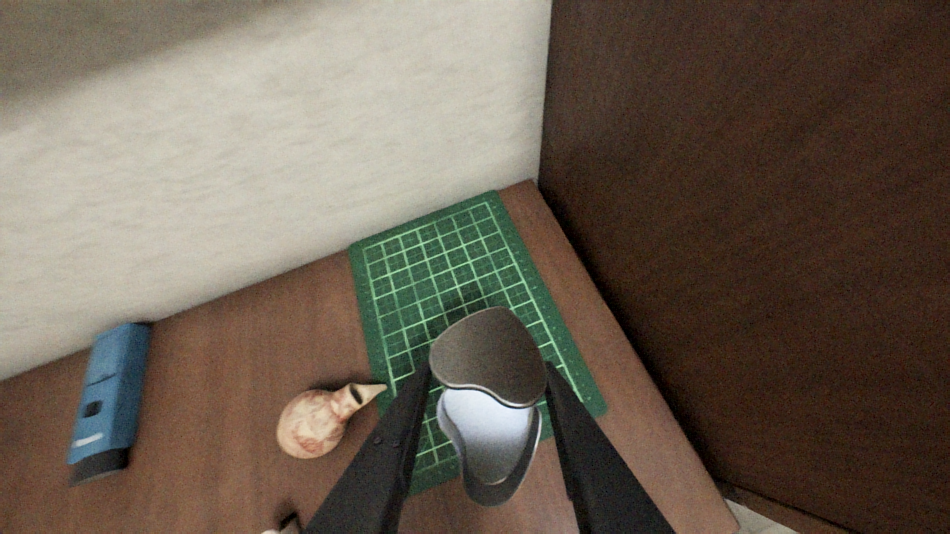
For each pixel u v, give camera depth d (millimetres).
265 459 306
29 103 185
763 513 229
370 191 341
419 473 282
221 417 330
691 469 260
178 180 256
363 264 388
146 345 377
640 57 177
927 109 87
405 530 267
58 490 319
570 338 317
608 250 306
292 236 358
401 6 209
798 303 143
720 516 245
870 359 123
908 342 110
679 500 252
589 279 344
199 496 299
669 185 193
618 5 178
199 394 344
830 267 124
